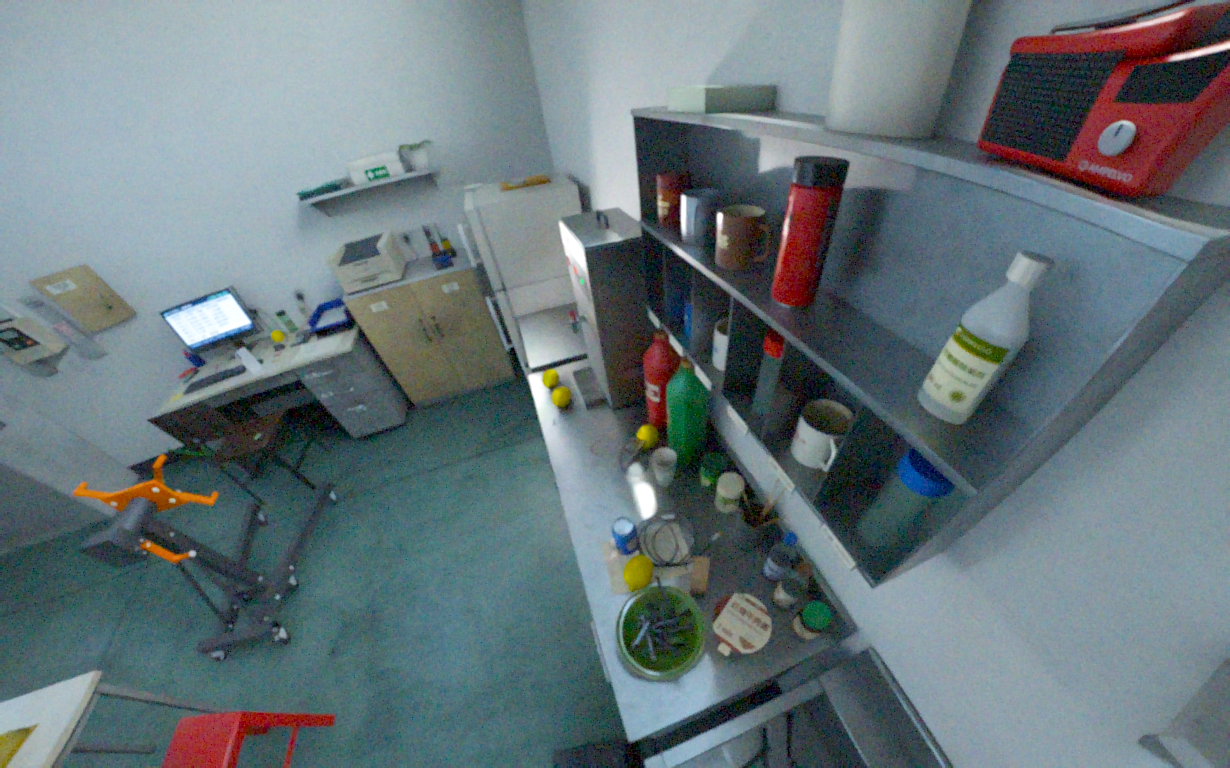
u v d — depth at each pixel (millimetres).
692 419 1055
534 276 1907
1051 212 264
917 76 258
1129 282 230
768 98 506
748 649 750
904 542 510
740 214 616
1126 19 151
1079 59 167
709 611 903
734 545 1015
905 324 449
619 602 933
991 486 301
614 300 1090
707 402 1041
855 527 532
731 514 1081
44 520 2128
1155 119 148
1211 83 132
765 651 832
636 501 1135
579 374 1546
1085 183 199
